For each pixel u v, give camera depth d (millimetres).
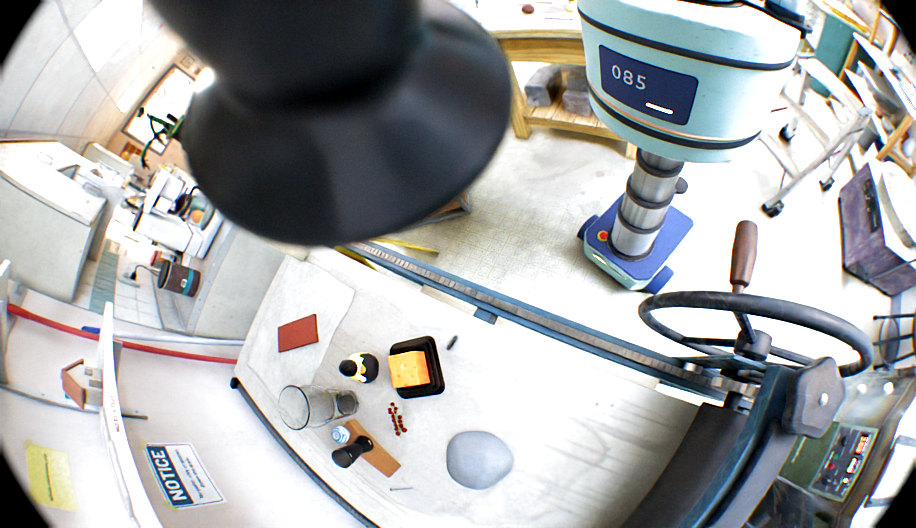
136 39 947
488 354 487
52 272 310
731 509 121
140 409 364
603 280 1245
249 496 378
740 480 138
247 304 1070
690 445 259
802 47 802
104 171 755
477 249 1535
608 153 1461
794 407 122
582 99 1250
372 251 692
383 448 480
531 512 348
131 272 880
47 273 291
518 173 1621
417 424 479
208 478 350
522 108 1480
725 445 220
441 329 534
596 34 280
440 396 486
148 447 296
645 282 986
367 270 650
